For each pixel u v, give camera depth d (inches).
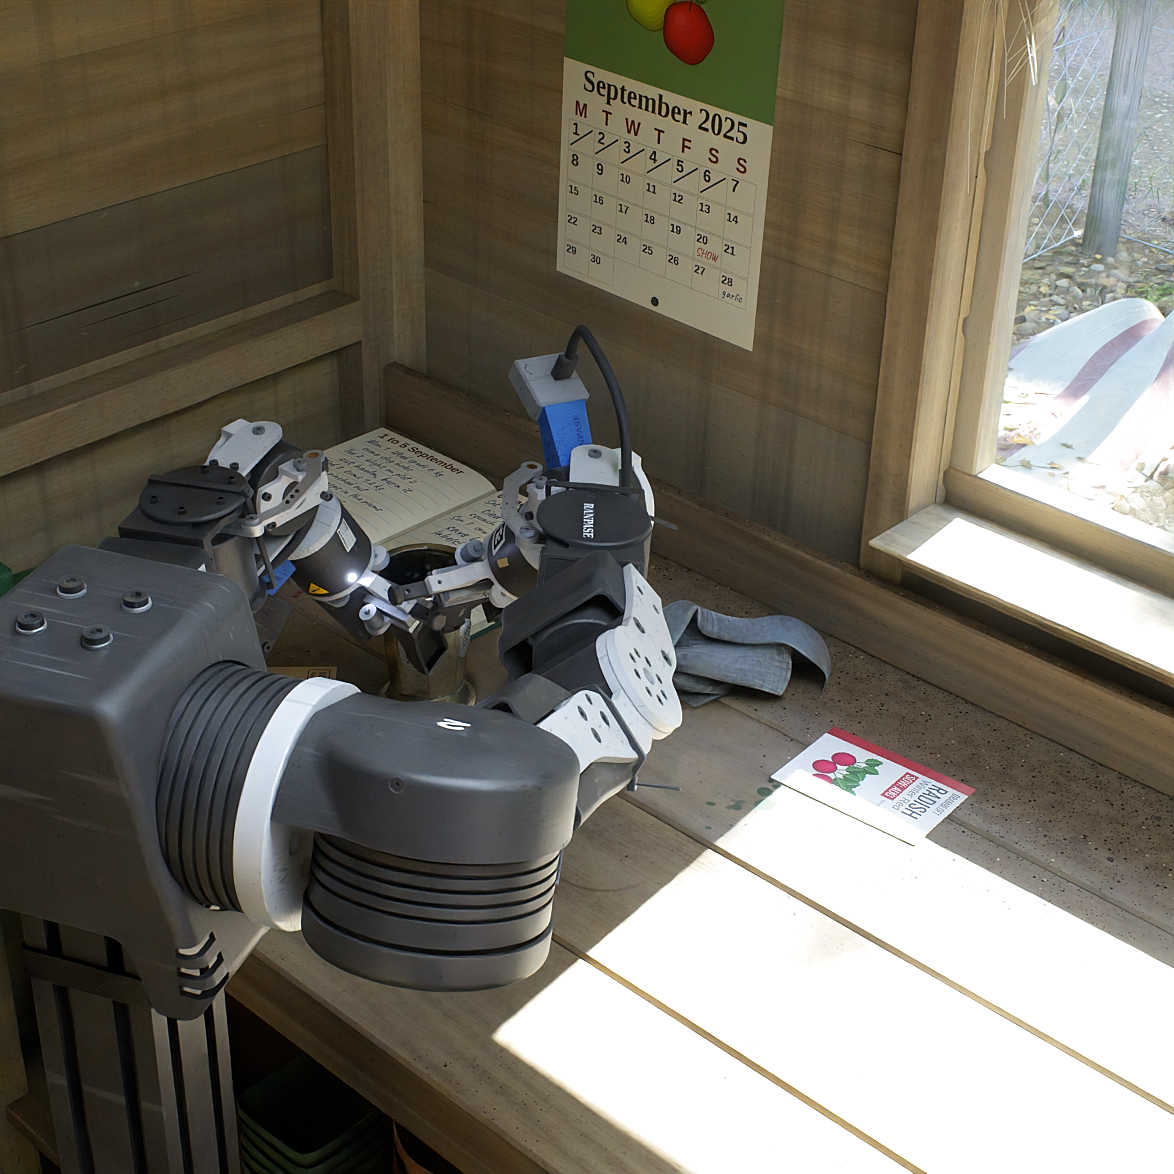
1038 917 50.08
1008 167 53.86
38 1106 68.37
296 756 30.83
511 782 30.02
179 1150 36.72
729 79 58.46
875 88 55.13
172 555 45.03
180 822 31.19
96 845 31.51
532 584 49.21
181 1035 35.87
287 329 67.23
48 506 64.48
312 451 49.14
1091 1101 44.77
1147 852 52.41
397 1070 45.65
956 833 52.90
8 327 60.83
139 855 31.29
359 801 30.06
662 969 48.12
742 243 60.41
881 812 53.47
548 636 41.37
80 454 64.65
